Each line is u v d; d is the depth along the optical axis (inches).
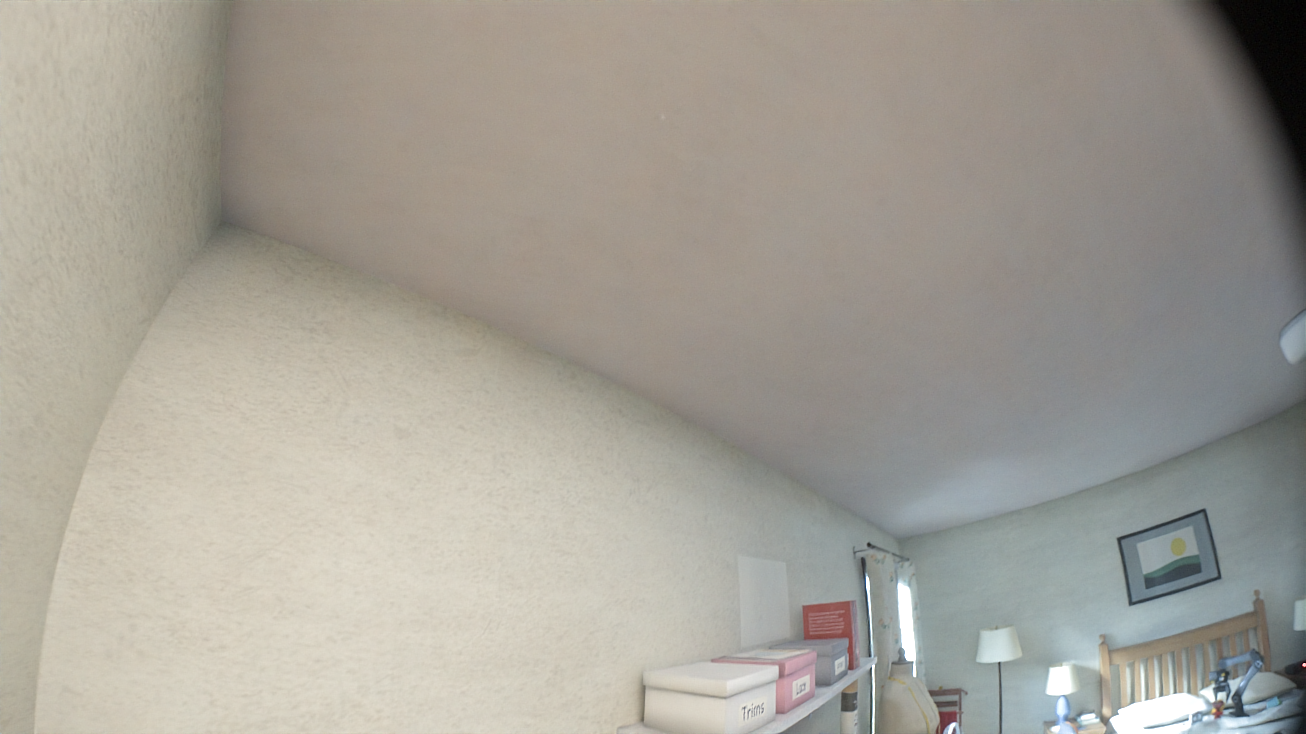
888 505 71.66
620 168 17.25
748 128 14.12
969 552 91.12
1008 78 6.78
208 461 15.98
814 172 15.32
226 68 10.60
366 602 18.79
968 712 72.64
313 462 19.37
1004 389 28.06
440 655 20.06
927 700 39.26
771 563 44.77
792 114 12.90
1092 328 16.48
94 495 11.87
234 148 14.66
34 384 7.43
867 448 45.18
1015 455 42.89
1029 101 7.00
